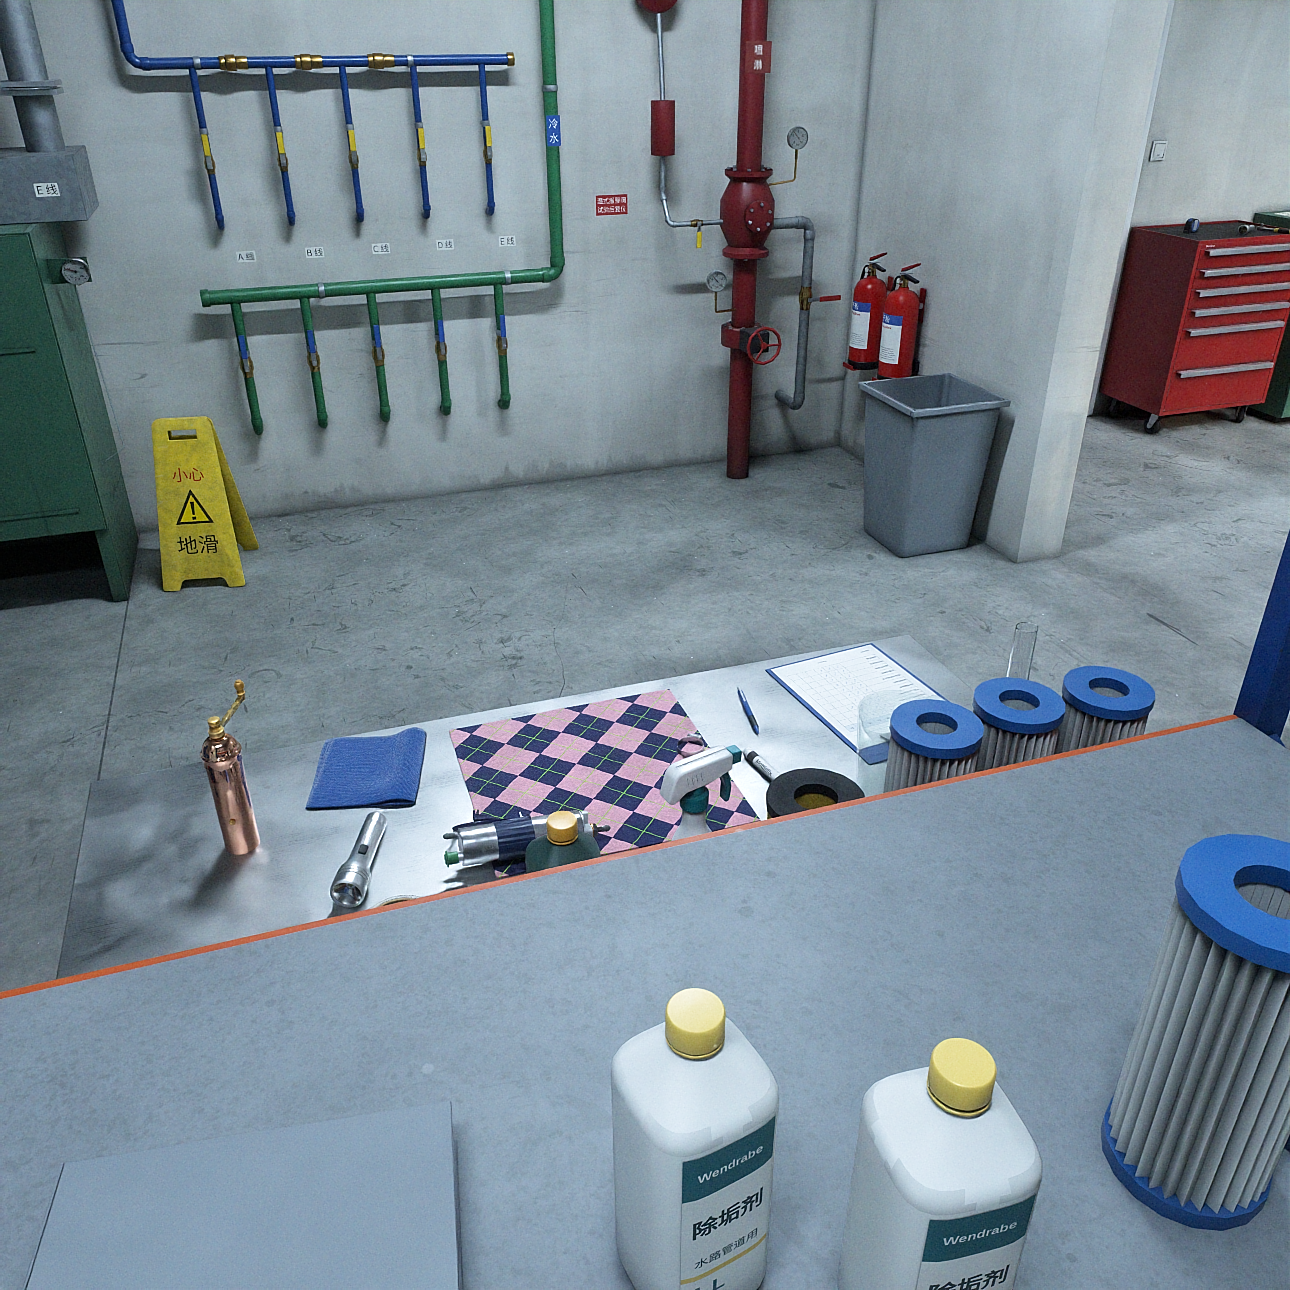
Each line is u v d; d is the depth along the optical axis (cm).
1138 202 544.7
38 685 352.5
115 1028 88.8
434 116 425.1
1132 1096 74.4
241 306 434.1
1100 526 461.3
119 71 386.2
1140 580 415.6
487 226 450.2
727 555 437.6
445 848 149.8
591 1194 75.8
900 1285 59.9
